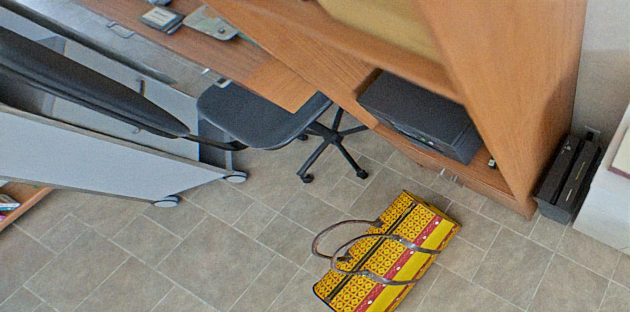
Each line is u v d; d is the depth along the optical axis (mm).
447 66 312
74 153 936
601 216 827
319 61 768
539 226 1338
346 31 420
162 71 1608
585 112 1076
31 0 1781
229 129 973
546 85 639
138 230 1279
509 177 691
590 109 1042
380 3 317
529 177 902
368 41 414
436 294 1216
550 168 1003
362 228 1311
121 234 1271
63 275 1202
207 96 1017
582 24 690
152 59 1637
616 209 692
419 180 1407
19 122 802
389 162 1439
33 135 843
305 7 436
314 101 1035
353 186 1386
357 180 1398
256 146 972
